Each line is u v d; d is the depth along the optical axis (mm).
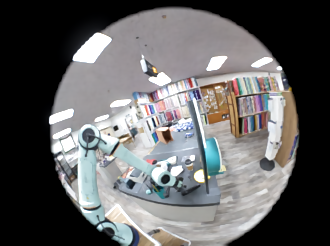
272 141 723
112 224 123
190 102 248
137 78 2115
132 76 1858
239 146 1836
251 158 1274
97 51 465
